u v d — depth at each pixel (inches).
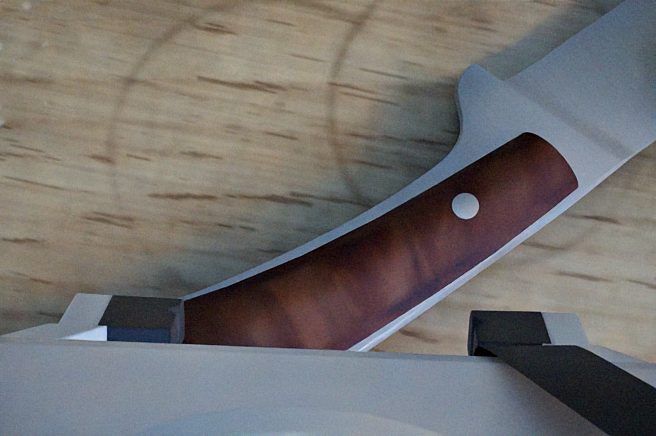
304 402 6.55
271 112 11.55
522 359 6.94
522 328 8.78
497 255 10.93
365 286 10.56
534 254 11.38
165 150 11.48
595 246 11.40
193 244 11.36
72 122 11.51
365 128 11.54
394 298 10.63
